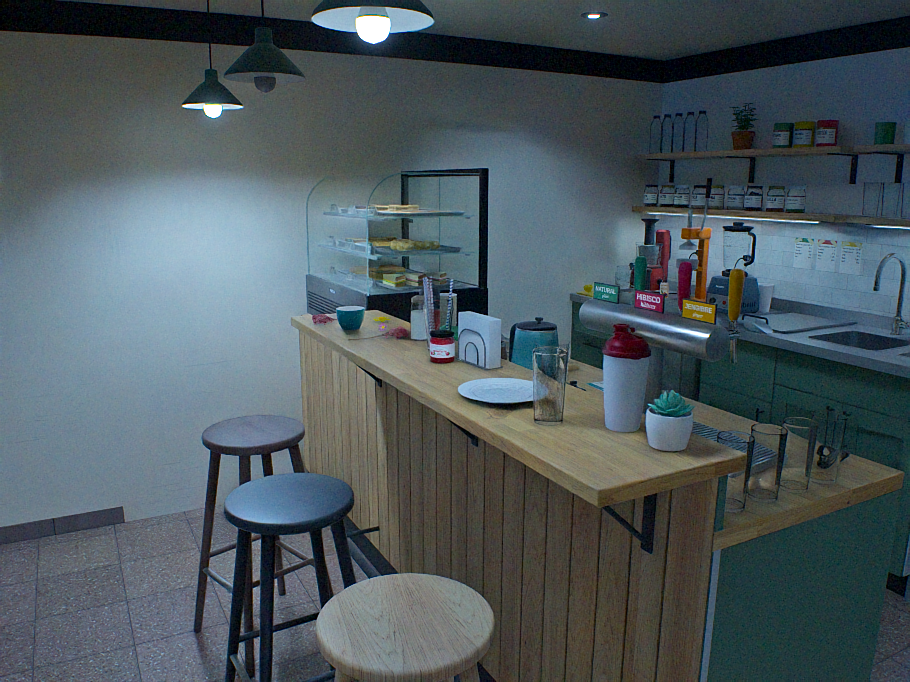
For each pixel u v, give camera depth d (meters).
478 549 2.113
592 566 1.631
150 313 3.235
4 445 3.052
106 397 3.213
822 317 3.528
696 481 1.239
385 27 1.291
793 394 3.024
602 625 1.619
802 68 3.499
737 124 3.883
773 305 3.776
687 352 1.516
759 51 3.692
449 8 3.073
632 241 4.444
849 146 3.152
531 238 4.100
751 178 3.822
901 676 2.265
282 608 2.674
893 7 2.881
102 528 3.282
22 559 2.987
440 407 1.608
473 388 1.662
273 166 3.365
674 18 3.205
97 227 3.067
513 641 1.983
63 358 3.101
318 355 3.312
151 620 2.582
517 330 2.108
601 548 1.596
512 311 4.133
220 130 3.226
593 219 4.276
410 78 3.592
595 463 1.246
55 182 2.960
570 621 1.729
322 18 1.334
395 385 1.823
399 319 2.589
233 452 2.219
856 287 3.365
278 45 3.259
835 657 1.610
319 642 1.269
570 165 4.129
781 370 3.066
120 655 2.378
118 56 2.978
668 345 1.558
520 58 3.840
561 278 4.248
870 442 2.742
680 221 4.313
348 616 1.342
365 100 3.508
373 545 2.960
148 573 2.902
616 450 1.308
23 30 2.790
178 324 3.301
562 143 4.077
